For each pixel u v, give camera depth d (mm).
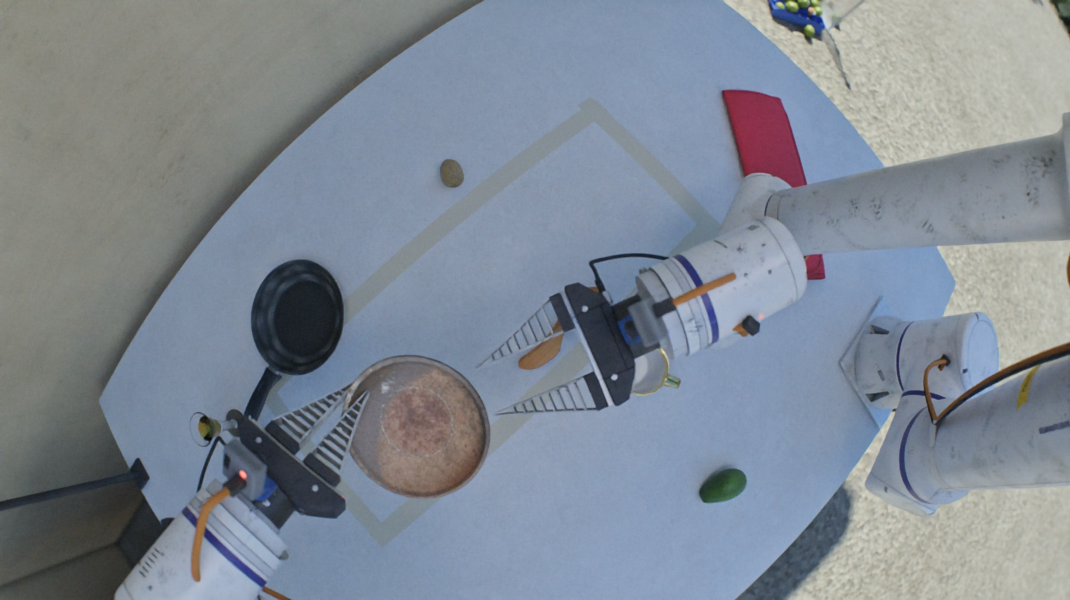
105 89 346
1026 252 1518
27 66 206
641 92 780
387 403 469
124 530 1325
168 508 679
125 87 377
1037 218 154
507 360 723
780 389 717
